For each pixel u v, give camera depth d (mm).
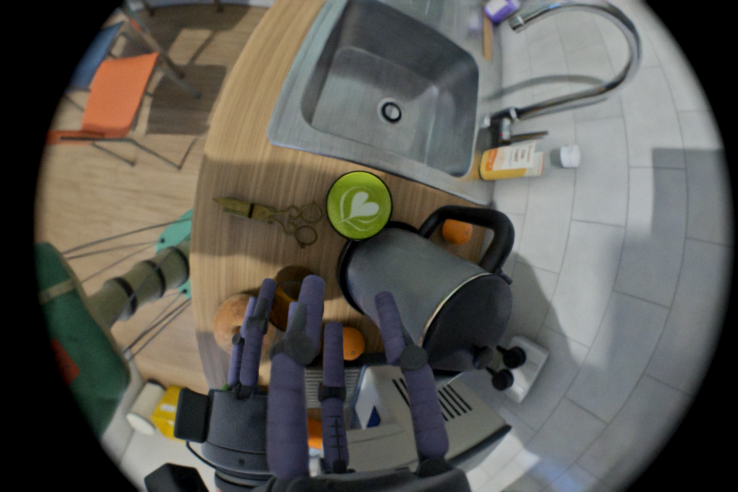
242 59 202
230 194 242
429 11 305
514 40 351
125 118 314
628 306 153
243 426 73
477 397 271
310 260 306
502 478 204
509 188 398
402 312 171
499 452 246
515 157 324
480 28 365
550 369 240
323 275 318
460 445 172
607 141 195
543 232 314
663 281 109
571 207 265
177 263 523
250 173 249
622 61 124
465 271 166
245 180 248
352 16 296
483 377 362
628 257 166
